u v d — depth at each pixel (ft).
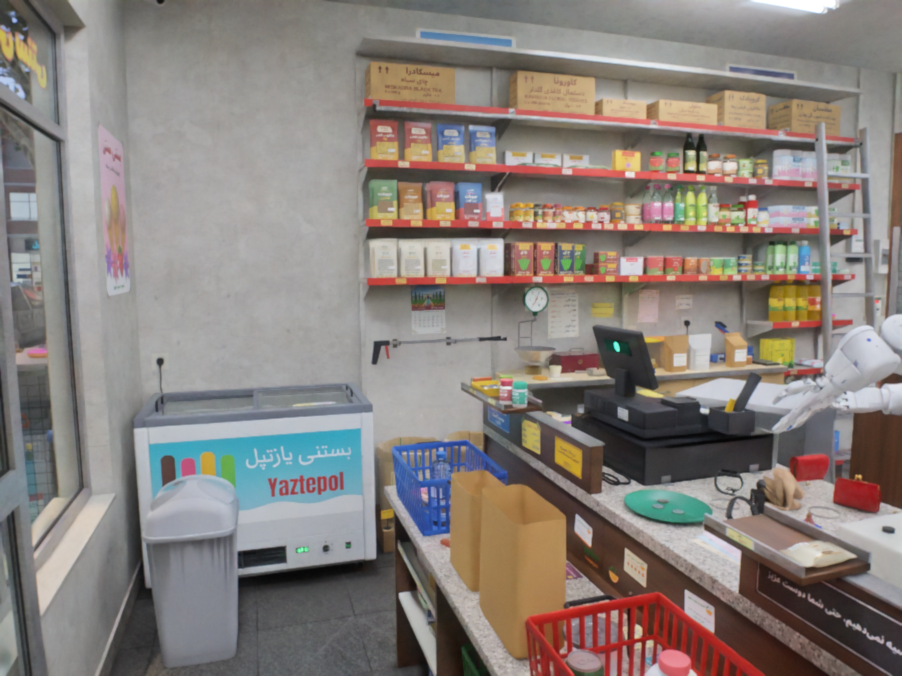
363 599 9.251
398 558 7.468
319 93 11.108
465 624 4.531
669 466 5.446
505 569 4.122
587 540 5.346
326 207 11.348
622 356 6.133
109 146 8.862
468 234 12.105
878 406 5.334
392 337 11.882
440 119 11.579
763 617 3.389
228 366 11.139
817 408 4.505
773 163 13.270
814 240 14.551
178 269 10.738
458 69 11.720
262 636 8.287
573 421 6.582
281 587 9.602
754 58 13.645
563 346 12.998
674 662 2.644
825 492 5.171
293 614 8.836
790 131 13.050
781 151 13.079
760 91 13.418
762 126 12.857
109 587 7.863
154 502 7.717
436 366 12.190
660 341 13.664
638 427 5.638
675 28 12.285
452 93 10.959
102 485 8.315
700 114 12.337
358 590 9.514
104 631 7.488
